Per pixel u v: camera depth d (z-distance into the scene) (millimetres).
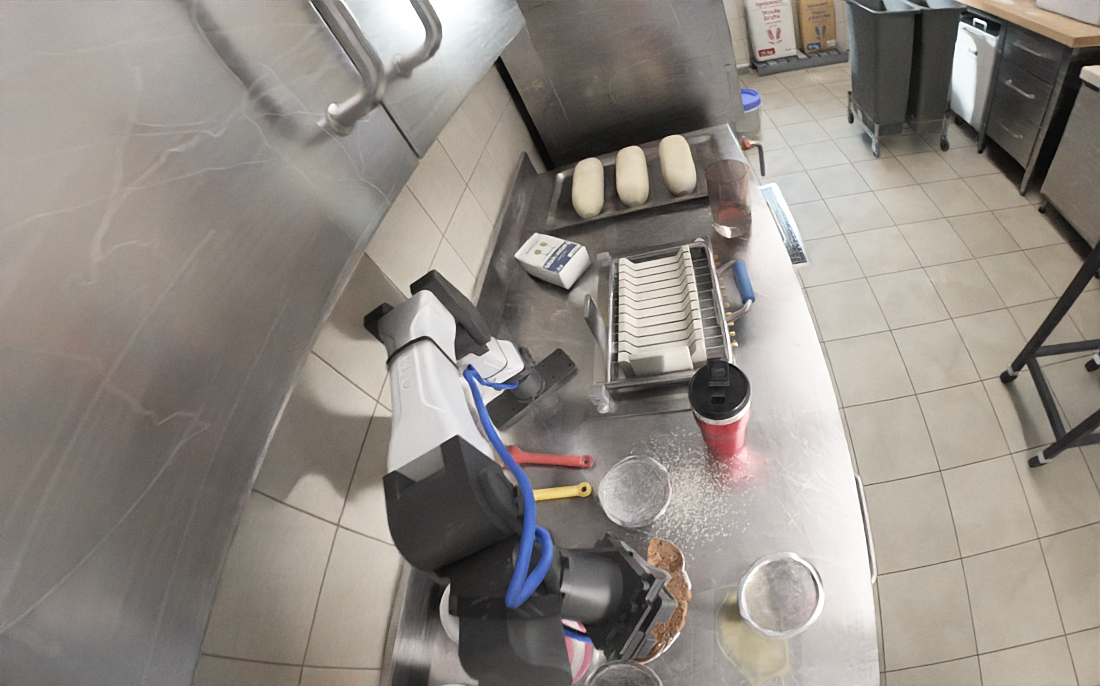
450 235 885
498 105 1232
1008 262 1218
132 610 70
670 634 453
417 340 334
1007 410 959
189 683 76
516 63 1193
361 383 593
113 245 86
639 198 1012
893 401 1209
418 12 206
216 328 120
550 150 1452
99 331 81
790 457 539
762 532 494
